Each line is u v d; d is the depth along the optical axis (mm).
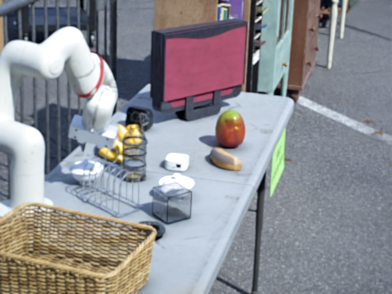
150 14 8197
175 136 2897
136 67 6399
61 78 6034
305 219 4039
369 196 4334
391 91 6122
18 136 2074
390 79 6421
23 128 2089
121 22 7807
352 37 7682
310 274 3548
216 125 2793
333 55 7031
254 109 3216
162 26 3589
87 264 2026
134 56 6697
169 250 2124
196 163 2674
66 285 1787
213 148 2705
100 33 7364
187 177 2446
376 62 6880
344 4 7523
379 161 4803
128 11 8275
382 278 3551
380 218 4095
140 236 2181
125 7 8445
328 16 8508
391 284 3510
